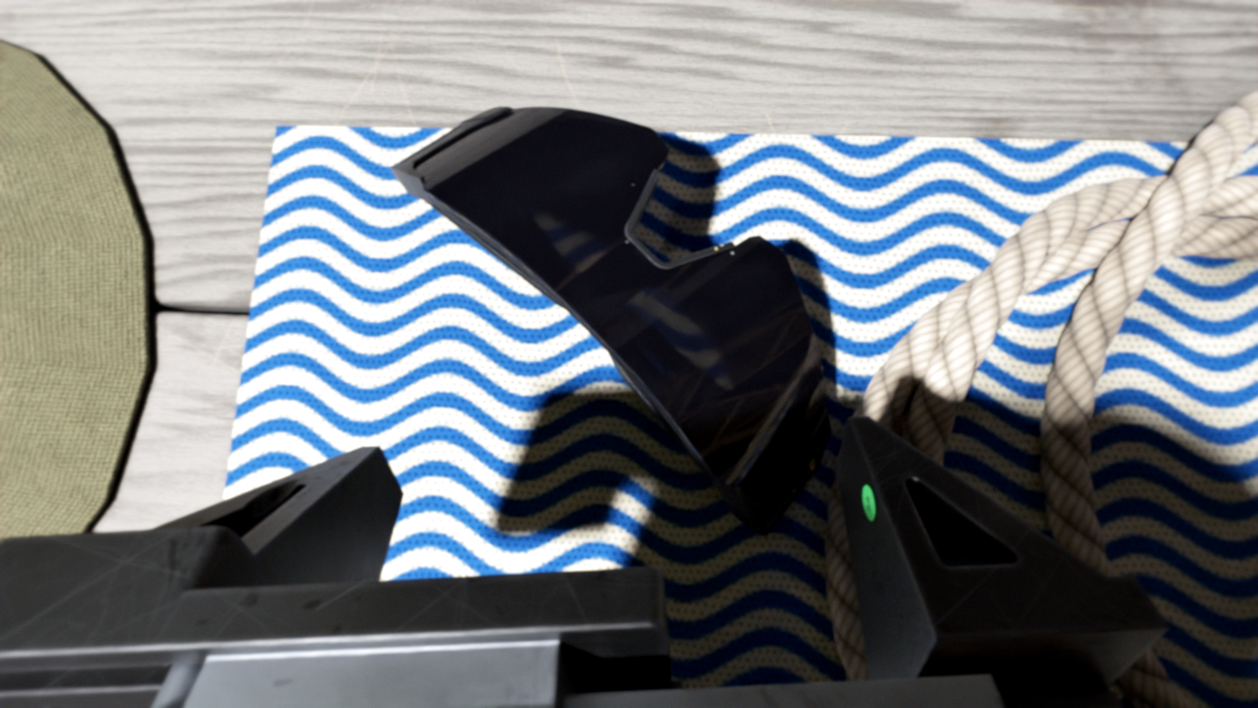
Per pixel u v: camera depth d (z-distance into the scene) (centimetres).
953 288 18.9
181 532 8.1
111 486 19.4
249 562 8.5
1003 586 9.4
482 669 6.8
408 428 19.2
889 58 20.2
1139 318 18.4
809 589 17.9
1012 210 19.1
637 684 7.7
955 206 19.2
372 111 21.0
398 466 19.1
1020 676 9.7
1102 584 9.3
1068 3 20.1
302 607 7.2
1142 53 19.7
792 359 16.4
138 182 21.1
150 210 21.0
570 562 18.4
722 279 15.5
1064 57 19.8
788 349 16.3
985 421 18.2
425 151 17.7
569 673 7.5
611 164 16.0
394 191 20.4
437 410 19.3
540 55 20.9
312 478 11.2
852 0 20.5
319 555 10.2
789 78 20.3
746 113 20.2
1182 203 16.5
